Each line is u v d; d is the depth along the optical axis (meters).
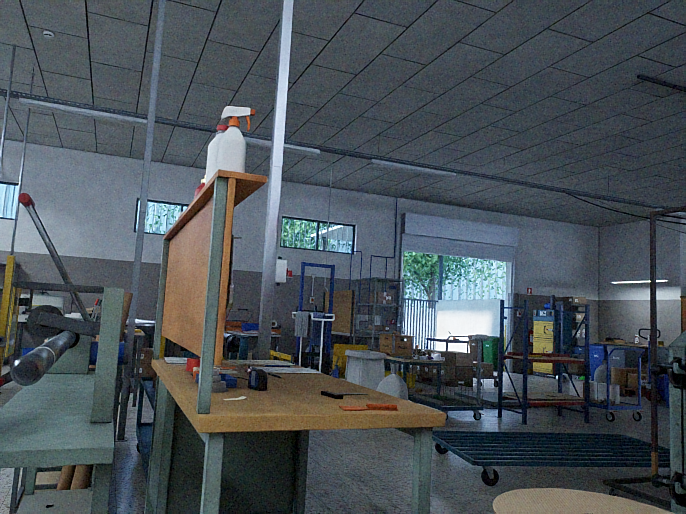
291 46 6.173
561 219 15.011
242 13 5.550
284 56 3.314
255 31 5.889
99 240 10.834
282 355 7.551
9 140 10.395
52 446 1.394
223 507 2.423
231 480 2.445
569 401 7.058
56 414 1.792
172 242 2.712
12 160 10.387
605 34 5.574
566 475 4.510
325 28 5.742
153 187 11.294
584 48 5.870
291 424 1.442
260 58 6.505
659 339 13.740
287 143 8.148
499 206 13.798
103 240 10.861
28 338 10.249
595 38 5.659
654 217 4.418
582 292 15.344
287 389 1.930
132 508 3.239
